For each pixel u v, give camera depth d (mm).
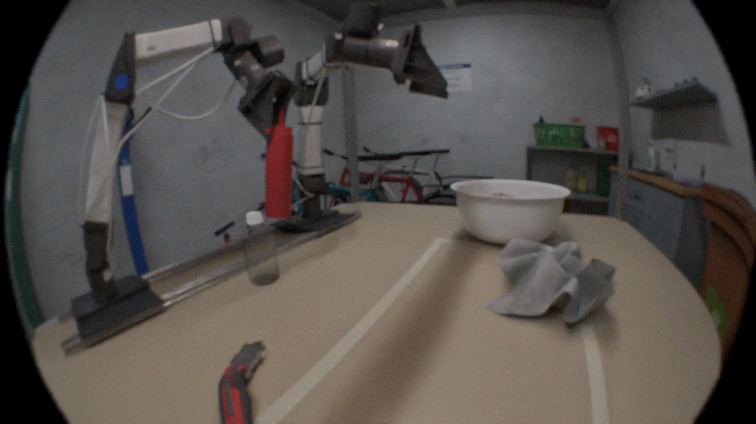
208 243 1855
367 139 3313
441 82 439
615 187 1662
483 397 239
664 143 1292
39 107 411
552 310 373
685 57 662
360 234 812
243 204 2144
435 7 2596
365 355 322
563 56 2177
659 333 240
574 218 861
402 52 426
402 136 3123
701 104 659
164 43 347
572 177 2302
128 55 284
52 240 723
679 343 194
